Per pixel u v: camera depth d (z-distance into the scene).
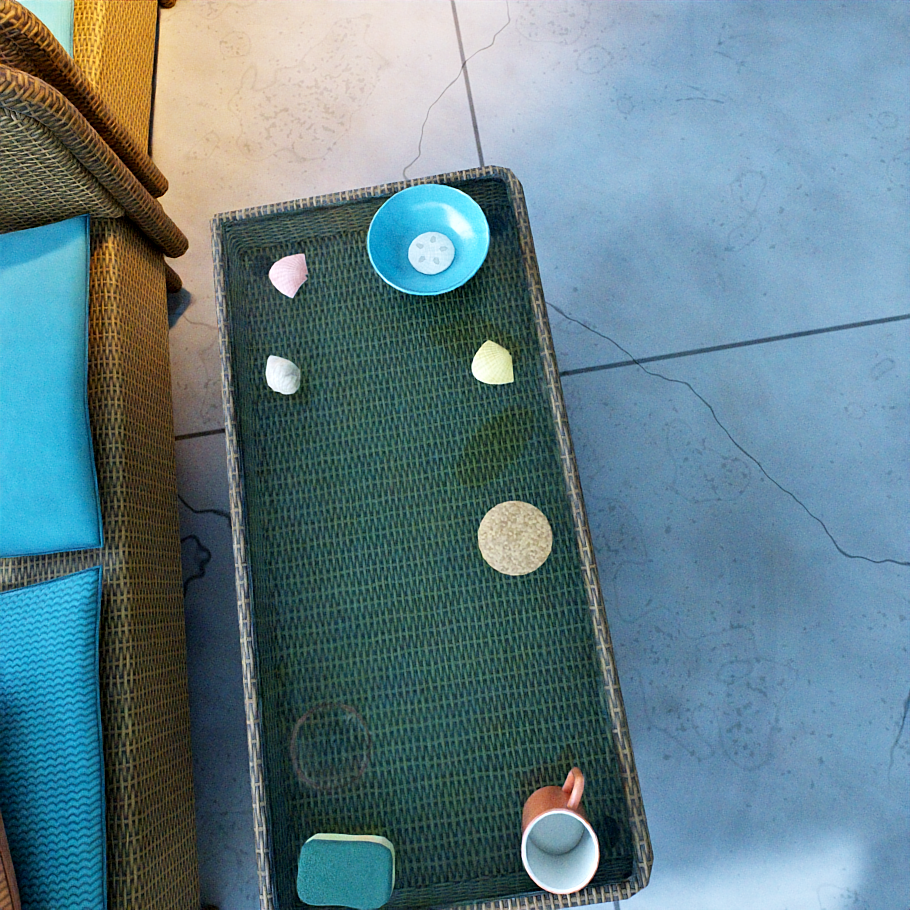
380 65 1.546
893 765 1.160
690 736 1.191
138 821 0.953
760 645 1.217
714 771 1.176
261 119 1.535
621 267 1.396
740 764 1.176
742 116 1.455
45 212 1.121
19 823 0.870
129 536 1.049
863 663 1.199
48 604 0.950
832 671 1.199
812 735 1.179
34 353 1.022
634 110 1.476
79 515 0.985
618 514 1.285
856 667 1.198
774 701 1.195
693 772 1.178
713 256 1.388
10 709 0.908
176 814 1.052
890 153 1.413
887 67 1.458
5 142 0.959
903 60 1.459
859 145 1.421
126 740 0.968
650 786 1.178
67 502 0.983
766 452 1.293
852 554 1.241
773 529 1.260
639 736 1.197
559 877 0.695
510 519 0.829
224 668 1.271
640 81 1.491
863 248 1.370
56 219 1.142
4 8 0.947
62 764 0.895
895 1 1.493
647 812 1.169
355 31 1.571
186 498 1.349
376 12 1.579
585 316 1.378
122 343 1.124
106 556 1.026
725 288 1.371
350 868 0.742
